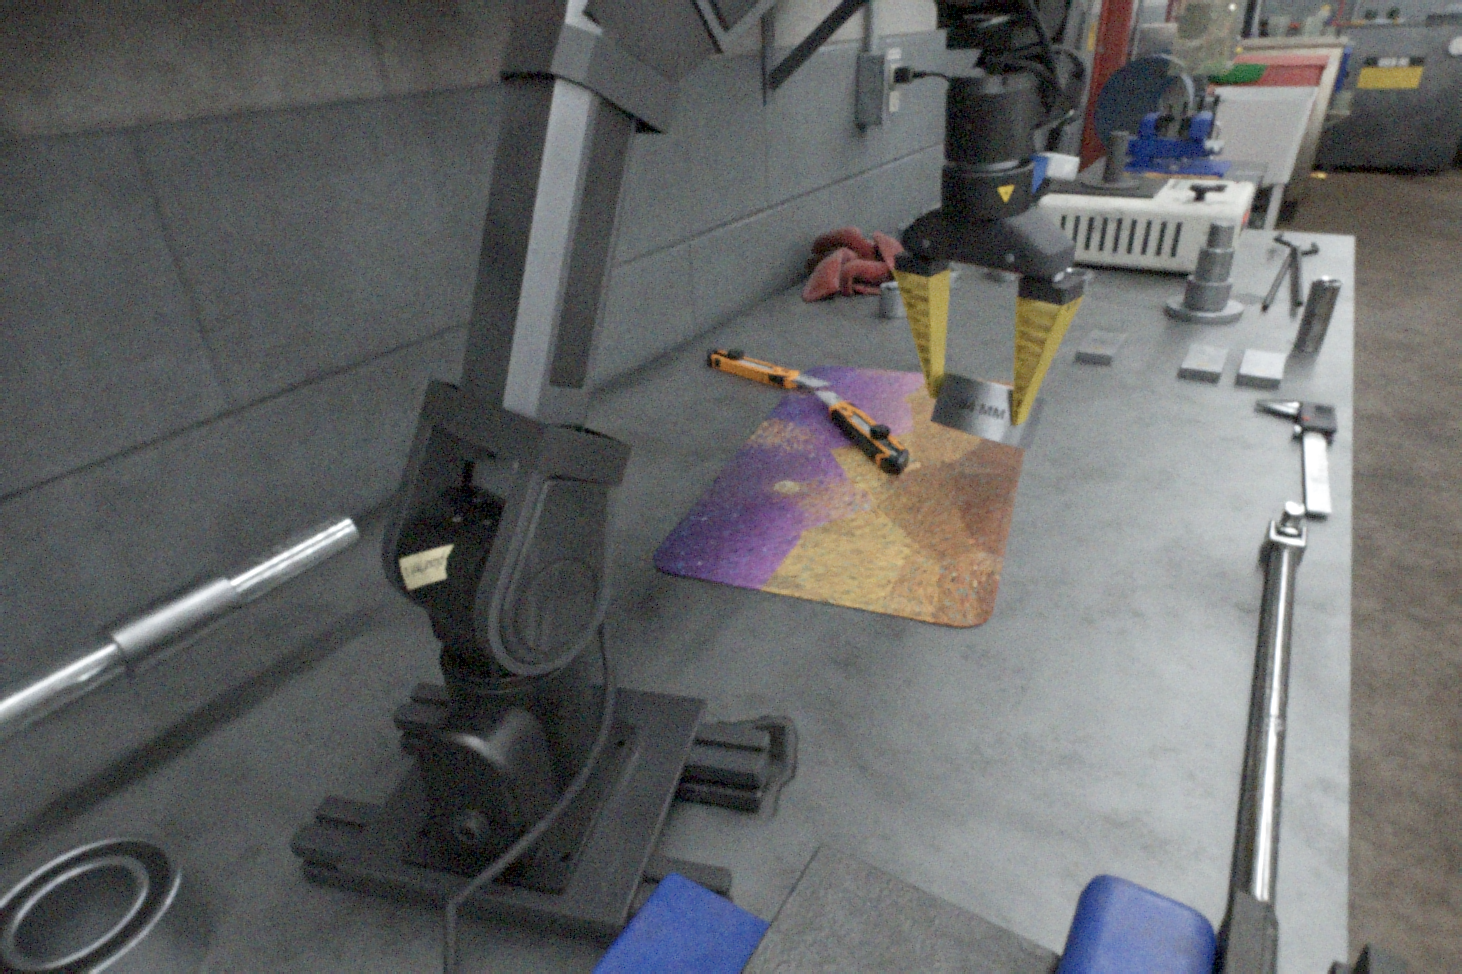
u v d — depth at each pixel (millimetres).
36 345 537
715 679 539
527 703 366
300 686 551
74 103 525
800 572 635
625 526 708
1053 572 623
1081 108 616
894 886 255
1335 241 1393
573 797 369
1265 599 584
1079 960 206
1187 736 480
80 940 395
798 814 445
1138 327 1075
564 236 315
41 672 411
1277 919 365
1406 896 1359
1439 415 2854
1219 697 505
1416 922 1320
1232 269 1280
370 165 700
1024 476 751
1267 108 3625
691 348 1083
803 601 606
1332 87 4932
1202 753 468
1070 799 446
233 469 661
